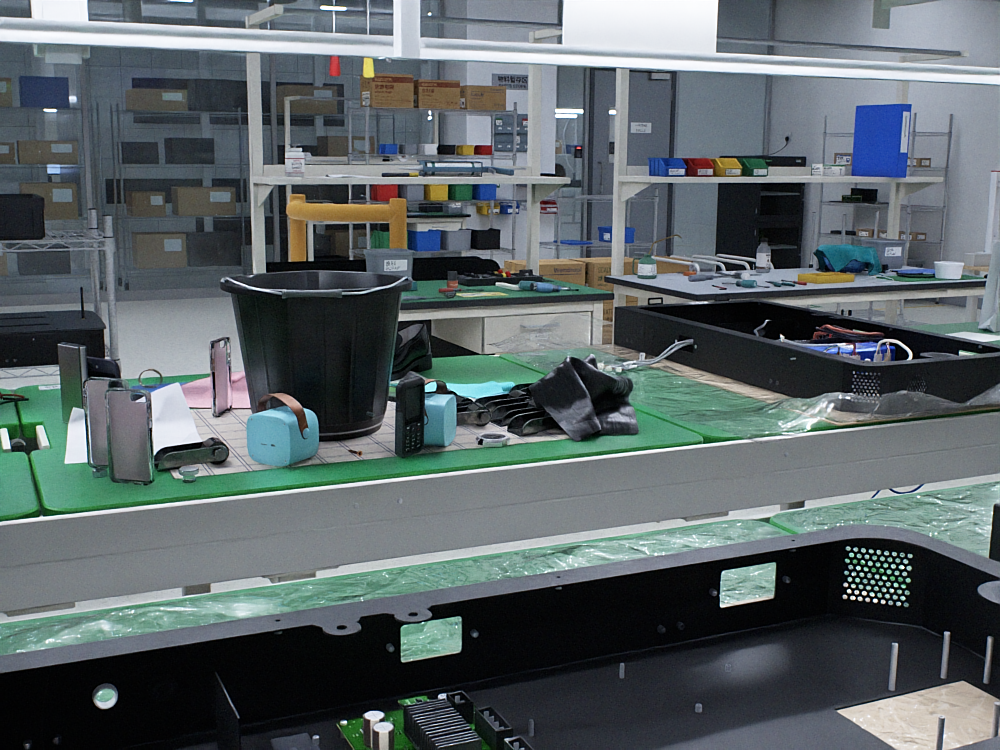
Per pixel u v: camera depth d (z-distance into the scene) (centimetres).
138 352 766.3
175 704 98.8
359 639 104.9
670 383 258.3
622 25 246.3
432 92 866.6
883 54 1105.7
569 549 149.6
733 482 209.4
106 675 96.0
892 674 109.2
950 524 161.0
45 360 349.9
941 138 1048.2
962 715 105.2
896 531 124.6
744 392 247.6
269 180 397.9
